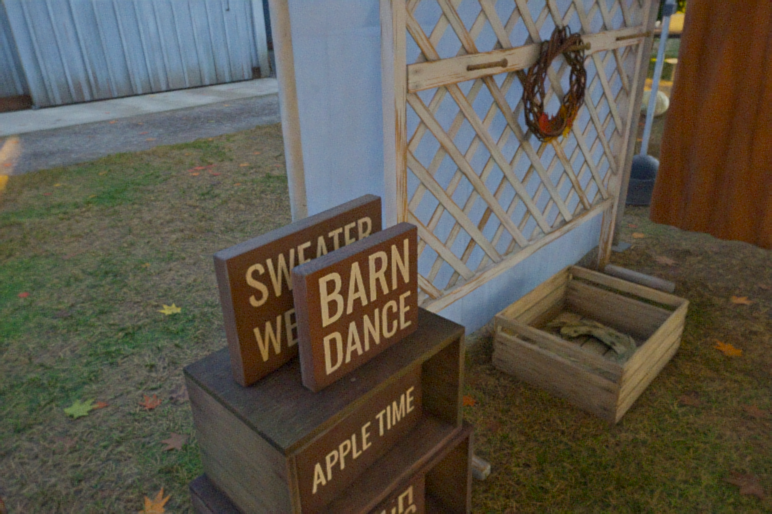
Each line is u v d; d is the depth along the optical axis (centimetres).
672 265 256.7
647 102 525.5
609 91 207.6
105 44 662.6
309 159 128.7
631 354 186.7
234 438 95.5
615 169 232.1
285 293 97.4
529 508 139.8
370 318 99.3
